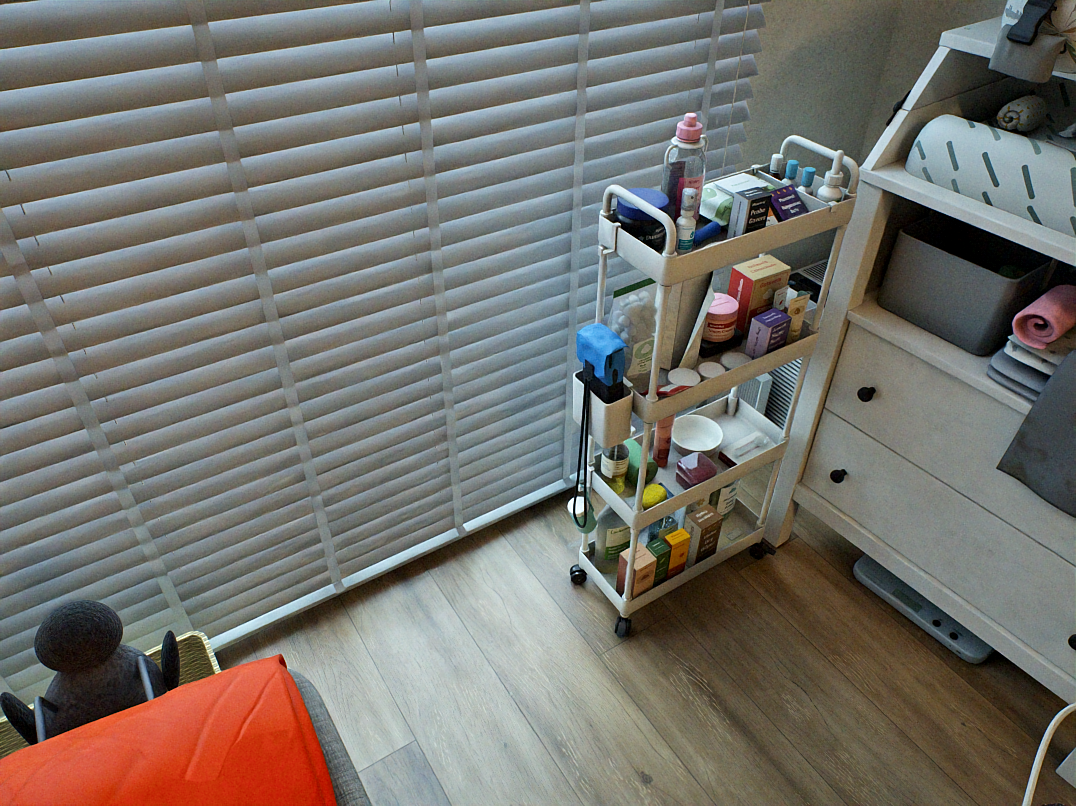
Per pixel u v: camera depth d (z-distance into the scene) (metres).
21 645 1.325
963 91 1.310
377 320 1.370
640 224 1.149
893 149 1.271
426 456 1.616
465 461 1.681
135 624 1.446
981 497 1.346
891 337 1.359
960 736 1.472
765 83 1.642
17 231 0.990
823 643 1.622
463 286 1.442
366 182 1.212
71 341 1.101
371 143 1.190
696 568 1.659
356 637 1.621
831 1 1.617
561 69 1.308
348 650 1.598
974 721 1.495
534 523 1.865
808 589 1.727
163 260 1.108
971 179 1.179
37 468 1.167
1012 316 1.278
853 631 1.645
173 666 0.890
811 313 1.477
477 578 1.740
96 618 0.823
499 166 1.339
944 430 1.355
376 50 1.118
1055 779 1.412
